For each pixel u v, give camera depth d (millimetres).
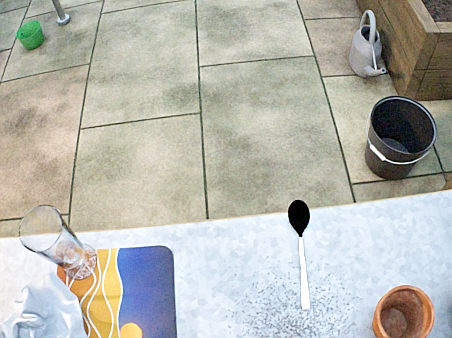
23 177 1797
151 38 2193
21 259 681
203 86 1986
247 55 2073
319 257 655
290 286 635
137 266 663
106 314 625
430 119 1517
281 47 2090
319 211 695
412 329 555
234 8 2276
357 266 643
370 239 663
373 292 619
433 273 624
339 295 622
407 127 1666
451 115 1823
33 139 1904
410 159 1485
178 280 651
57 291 624
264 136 1819
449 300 598
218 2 2315
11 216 1699
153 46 2158
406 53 1709
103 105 1973
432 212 678
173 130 1866
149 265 663
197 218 1646
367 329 591
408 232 664
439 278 618
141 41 2187
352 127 1817
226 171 1744
